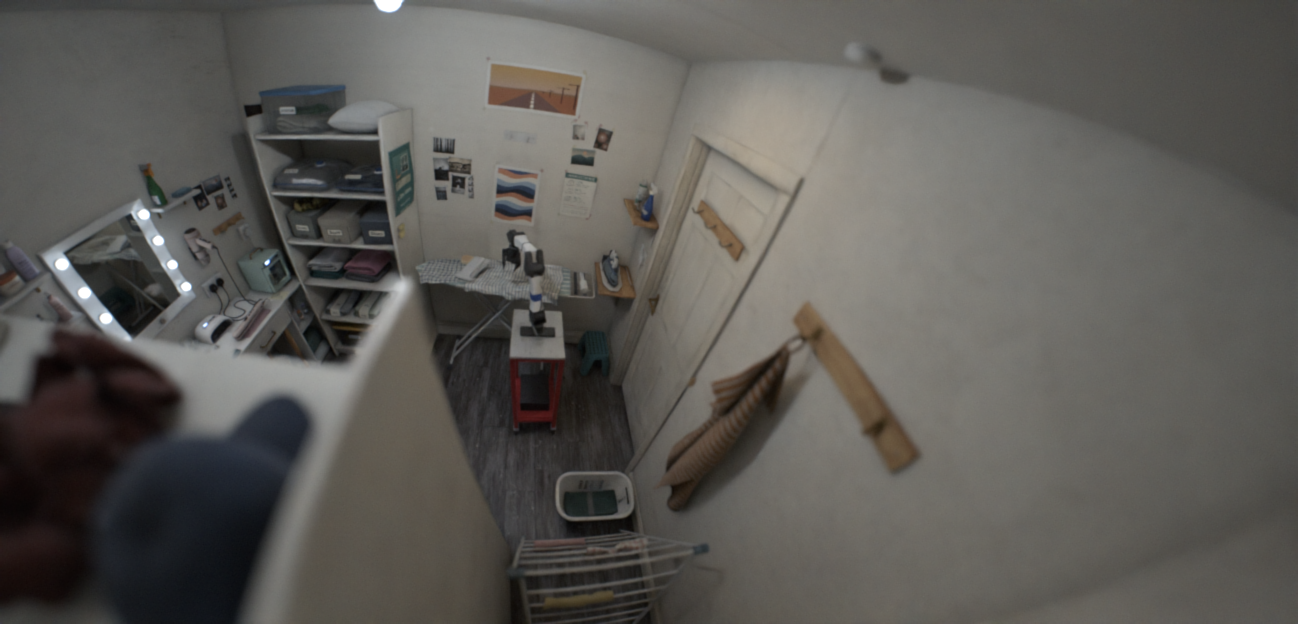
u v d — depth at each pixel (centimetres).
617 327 260.5
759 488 82.7
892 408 49.6
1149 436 12.5
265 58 86.8
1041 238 26.6
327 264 154.5
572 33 131.4
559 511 154.4
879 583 42.3
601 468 204.0
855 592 46.3
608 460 210.1
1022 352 29.0
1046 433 24.2
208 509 9.0
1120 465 14.8
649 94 161.7
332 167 125.3
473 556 58.3
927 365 44.0
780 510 73.1
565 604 85.5
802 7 40.2
